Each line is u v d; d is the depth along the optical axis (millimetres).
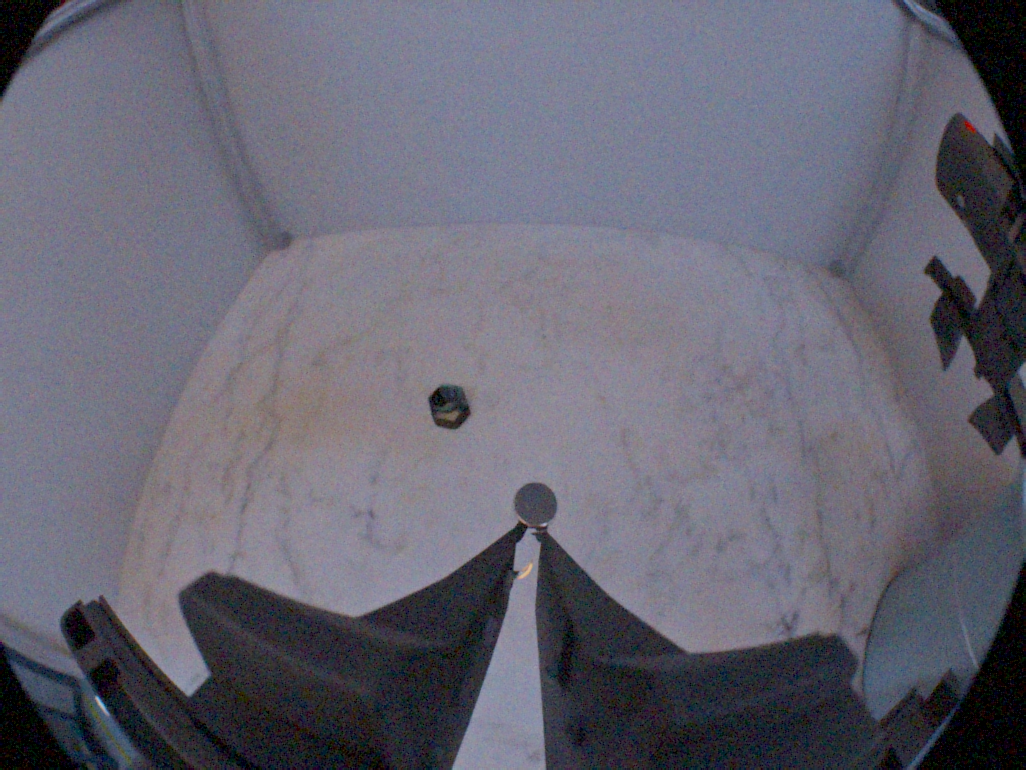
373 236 615
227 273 527
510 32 345
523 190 547
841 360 379
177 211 375
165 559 274
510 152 496
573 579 65
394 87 416
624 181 506
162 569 265
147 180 292
